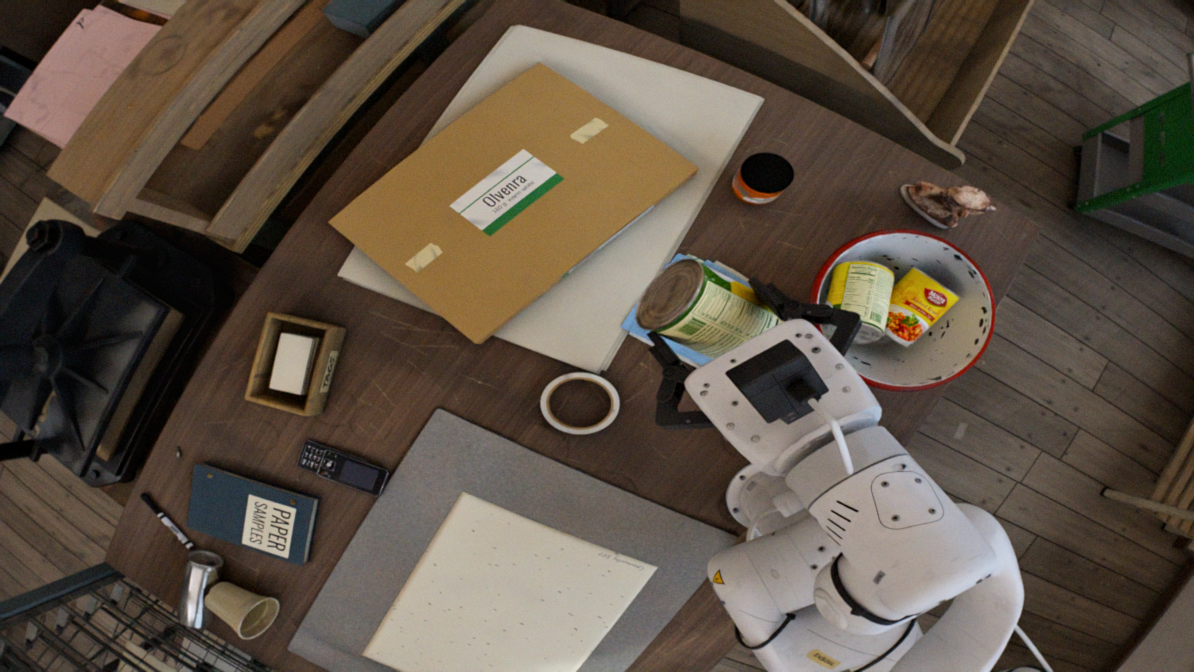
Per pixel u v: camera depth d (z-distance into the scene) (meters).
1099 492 1.717
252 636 0.775
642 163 0.818
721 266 0.843
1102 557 1.706
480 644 0.818
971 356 0.730
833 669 0.519
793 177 0.773
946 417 1.731
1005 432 1.728
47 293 0.782
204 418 0.840
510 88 0.824
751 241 0.848
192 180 0.856
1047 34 1.785
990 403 1.732
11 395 0.909
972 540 0.314
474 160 0.820
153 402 1.016
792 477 0.384
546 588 0.822
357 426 0.839
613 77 0.851
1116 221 1.640
